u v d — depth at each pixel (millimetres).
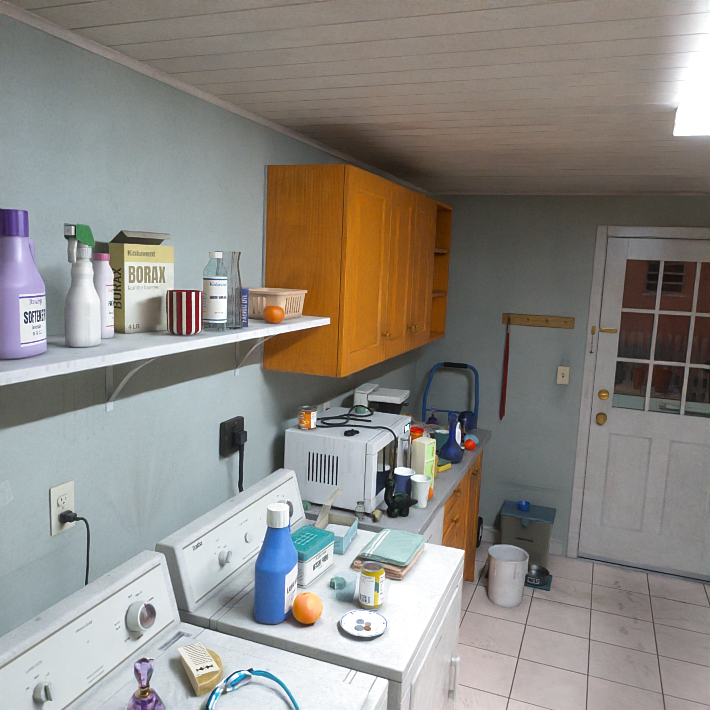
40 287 1158
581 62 1472
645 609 3548
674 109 1856
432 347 4330
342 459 2350
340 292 2209
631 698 2801
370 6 1201
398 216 2690
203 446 2059
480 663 3003
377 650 1528
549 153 2643
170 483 1913
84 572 1613
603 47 1367
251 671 1350
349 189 2158
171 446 1901
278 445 2553
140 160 1669
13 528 1399
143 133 1670
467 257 4177
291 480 2242
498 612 3454
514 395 4172
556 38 1326
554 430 4107
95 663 1356
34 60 1343
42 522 1473
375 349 2557
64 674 1284
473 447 3231
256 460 2395
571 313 3987
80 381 1543
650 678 2945
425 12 1218
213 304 1615
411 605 1734
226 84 1790
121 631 1436
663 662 3071
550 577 3863
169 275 1617
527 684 2866
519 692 2809
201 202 1932
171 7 1247
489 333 4183
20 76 1316
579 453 4051
